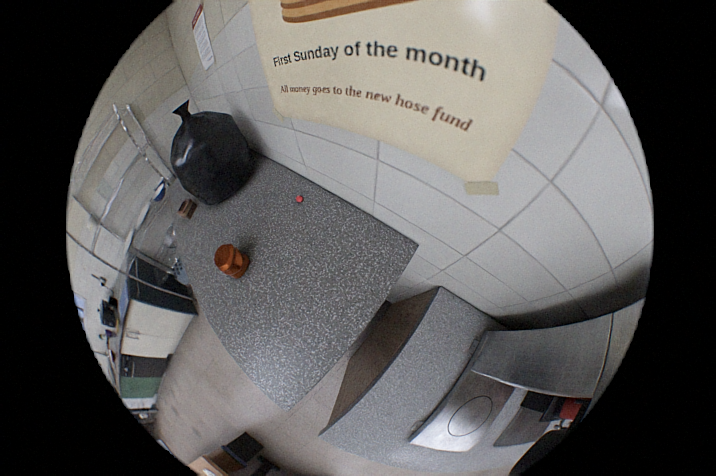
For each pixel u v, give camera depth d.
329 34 0.108
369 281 0.324
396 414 0.262
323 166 0.367
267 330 0.272
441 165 0.188
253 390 0.821
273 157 0.511
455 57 0.079
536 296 0.199
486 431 0.150
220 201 0.416
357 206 0.415
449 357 0.339
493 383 0.246
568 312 0.134
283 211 0.409
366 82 0.153
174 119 0.580
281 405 0.188
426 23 0.062
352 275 0.331
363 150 0.256
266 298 0.305
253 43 0.141
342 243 0.365
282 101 0.255
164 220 0.890
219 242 0.368
